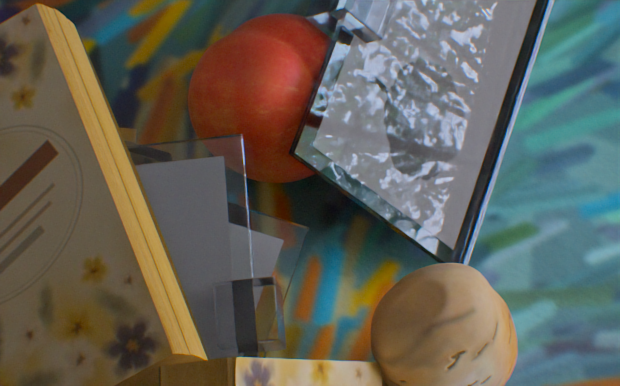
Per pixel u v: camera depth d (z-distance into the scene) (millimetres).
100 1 937
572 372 856
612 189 897
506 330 790
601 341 863
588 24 936
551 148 906
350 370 761
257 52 832
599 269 879
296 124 832
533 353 860
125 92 915
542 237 885
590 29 934
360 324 865
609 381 855
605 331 865
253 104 826
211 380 699
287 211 889
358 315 867
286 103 827
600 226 888
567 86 920
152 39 928
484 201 886
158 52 925
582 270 878
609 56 928
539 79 922
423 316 762
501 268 878
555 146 906
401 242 883
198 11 935
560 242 884
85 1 937
